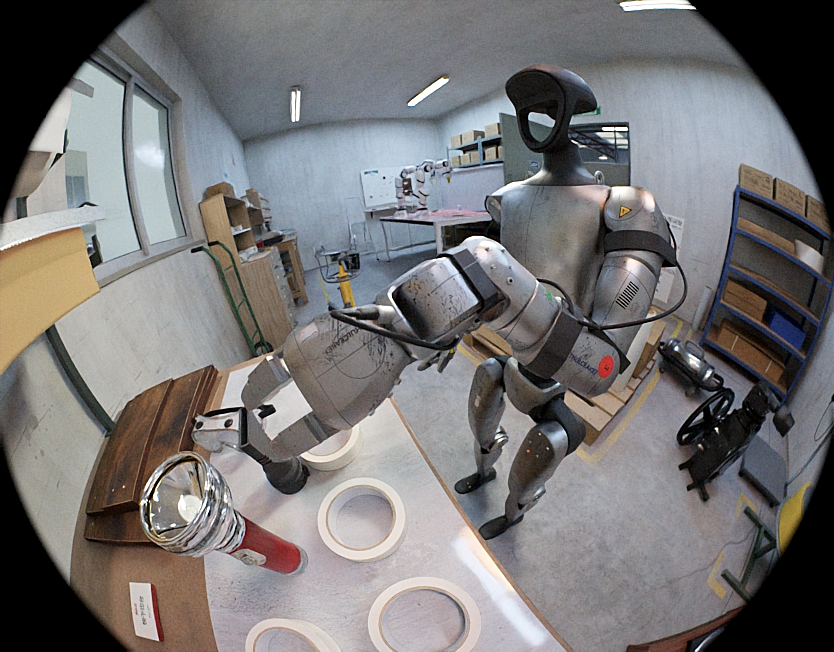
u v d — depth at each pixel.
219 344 1.415
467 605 0.130
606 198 0.225
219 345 1.410
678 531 0.430
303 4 0.556
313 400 0.163
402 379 1.640
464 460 1.077
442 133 4.365
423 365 0.696
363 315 0.132
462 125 3.757
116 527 0.108
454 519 0.231
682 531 0.416
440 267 0.154
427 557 0.195
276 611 0.125
